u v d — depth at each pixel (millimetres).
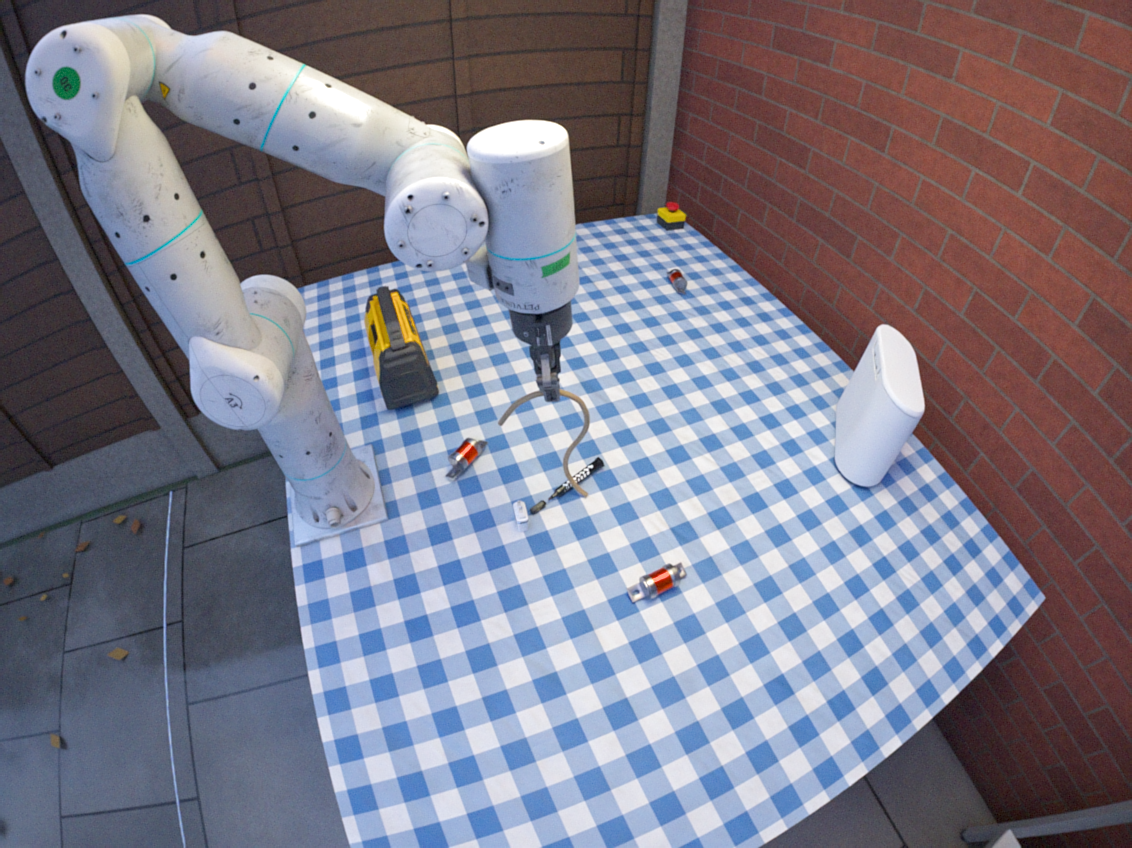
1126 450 601
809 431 1032
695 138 1567
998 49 590
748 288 1393
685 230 1620
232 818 973
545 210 468
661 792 585
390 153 490
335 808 1046
